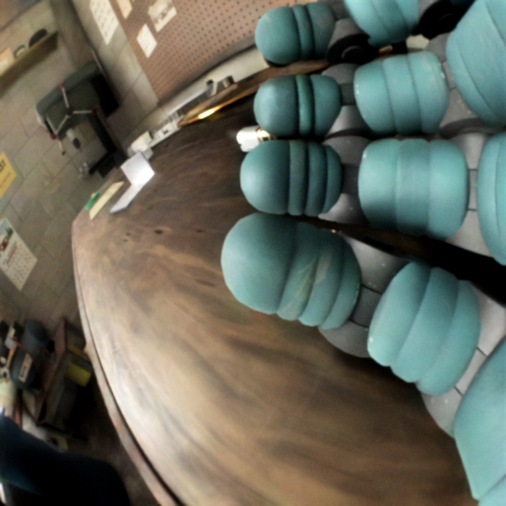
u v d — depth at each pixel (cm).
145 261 8.4
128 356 5.3
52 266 101.5
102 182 133.0
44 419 51.9
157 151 32.5
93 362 6.0
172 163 18.4
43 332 78.3
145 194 15.9
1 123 40.7
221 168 11.2
